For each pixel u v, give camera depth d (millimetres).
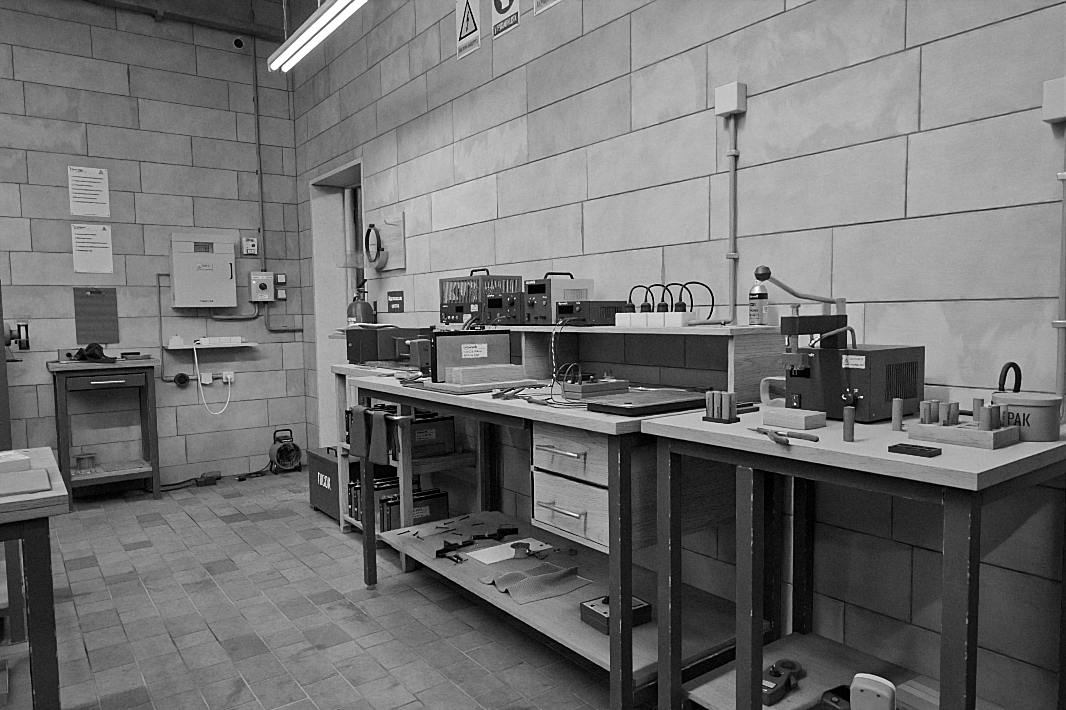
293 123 5178
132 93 4572
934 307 1696
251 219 5039
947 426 1307
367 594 2858
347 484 3656
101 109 4477
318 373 5077
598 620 2001
